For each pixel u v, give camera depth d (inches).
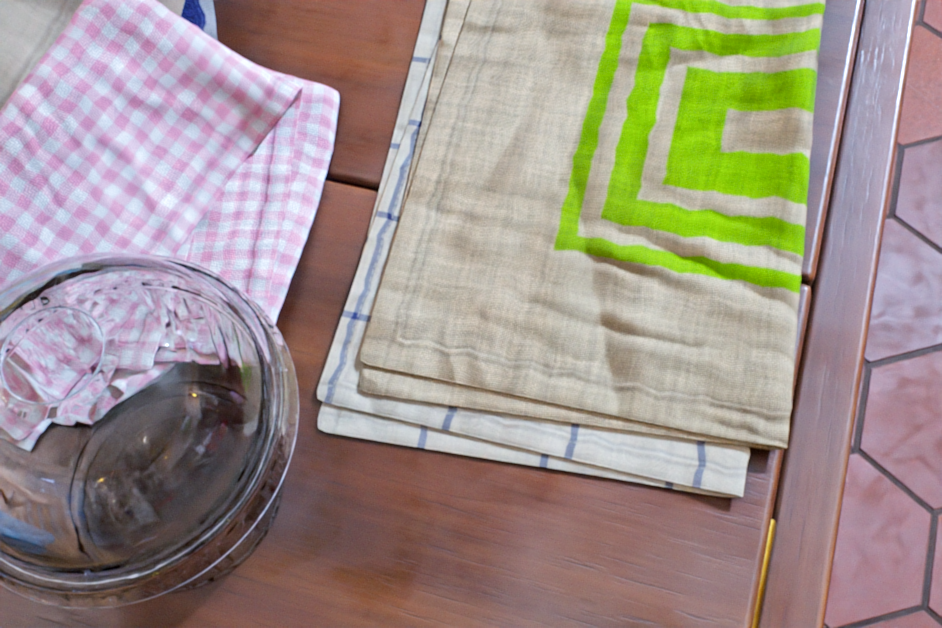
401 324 14.56
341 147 16.08
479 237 15.06
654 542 13.25
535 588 13.11
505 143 15.68
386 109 16.33
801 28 15.89
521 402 14.01
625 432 13.79
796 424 14.73
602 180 15.30
